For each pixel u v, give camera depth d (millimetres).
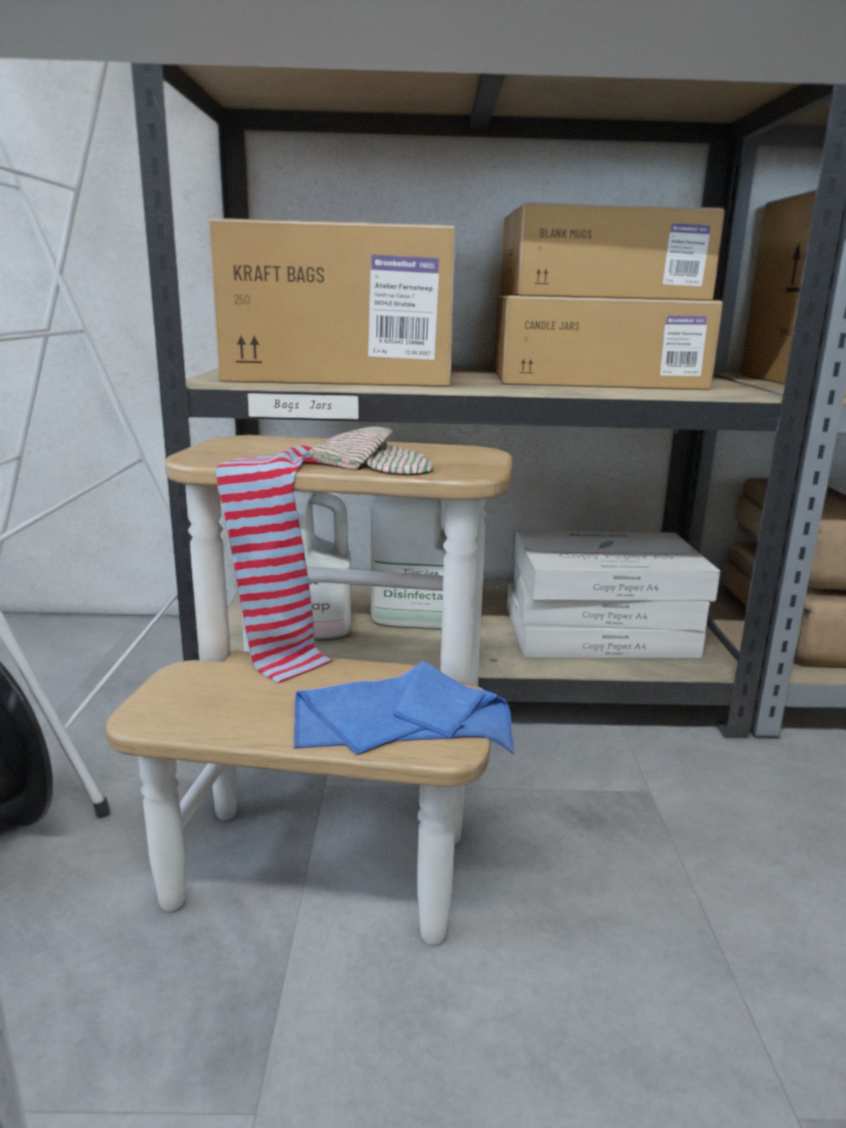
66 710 1279
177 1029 733
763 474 1571
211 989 775
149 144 967
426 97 1237
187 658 1195
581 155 1381
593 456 1557
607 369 1182
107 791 1076
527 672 1231
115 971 793
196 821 1020
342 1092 679
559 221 1139
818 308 1036
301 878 925
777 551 1146
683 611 1263
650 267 1165
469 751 761
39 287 1447
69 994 766
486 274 1445
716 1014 762
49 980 781
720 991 788
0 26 162
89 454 1549
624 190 1400
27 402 1440
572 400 1075
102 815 1020
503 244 1341
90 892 896
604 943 843
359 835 1001
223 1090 678
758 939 854
